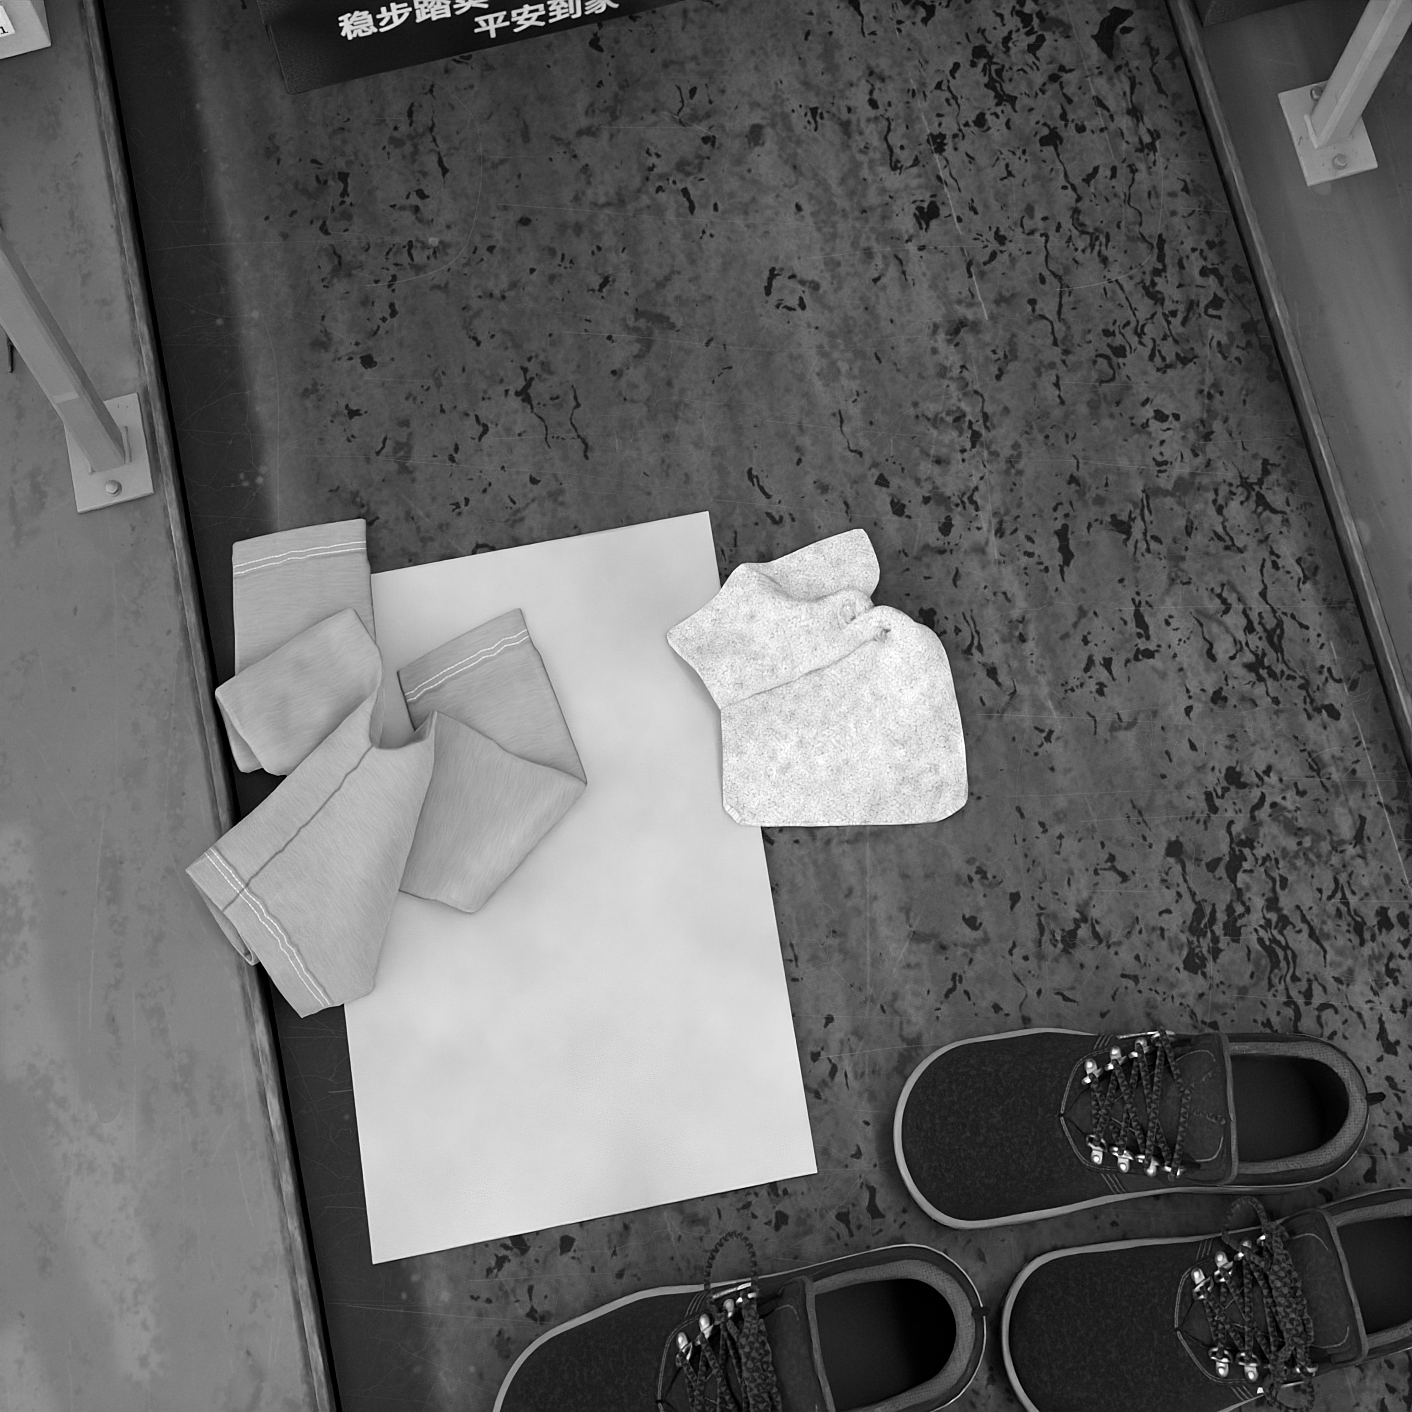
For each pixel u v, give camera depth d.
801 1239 1.272
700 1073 1.294
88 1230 1.271
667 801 1.338
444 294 1.433
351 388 1.415
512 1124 1.285
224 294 1.432
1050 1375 1.188
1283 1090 1.268
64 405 1.300
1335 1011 1.310
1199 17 1.492
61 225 1.445
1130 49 1.485
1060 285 1.437
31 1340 1.255
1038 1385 1.191
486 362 1.420
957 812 1.341
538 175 1.457
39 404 1.410
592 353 1.422
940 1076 1.234
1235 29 1.489
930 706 1.345
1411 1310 1.235
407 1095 1.289
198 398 1.412
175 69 1.476
